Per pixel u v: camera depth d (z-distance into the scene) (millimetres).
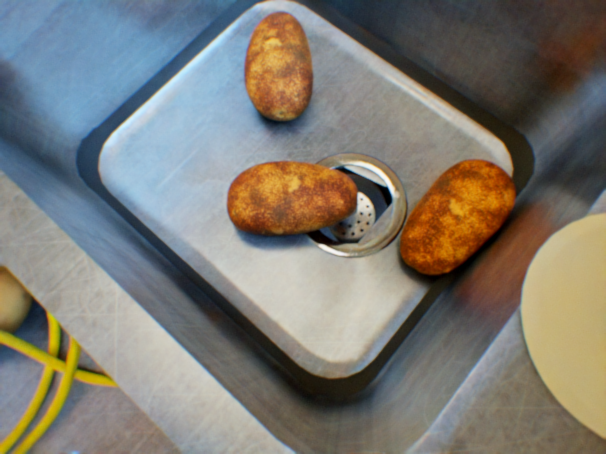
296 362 379
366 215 459
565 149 366
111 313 211
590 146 317
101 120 441
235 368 251
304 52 427
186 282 383
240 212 379
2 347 397
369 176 437
